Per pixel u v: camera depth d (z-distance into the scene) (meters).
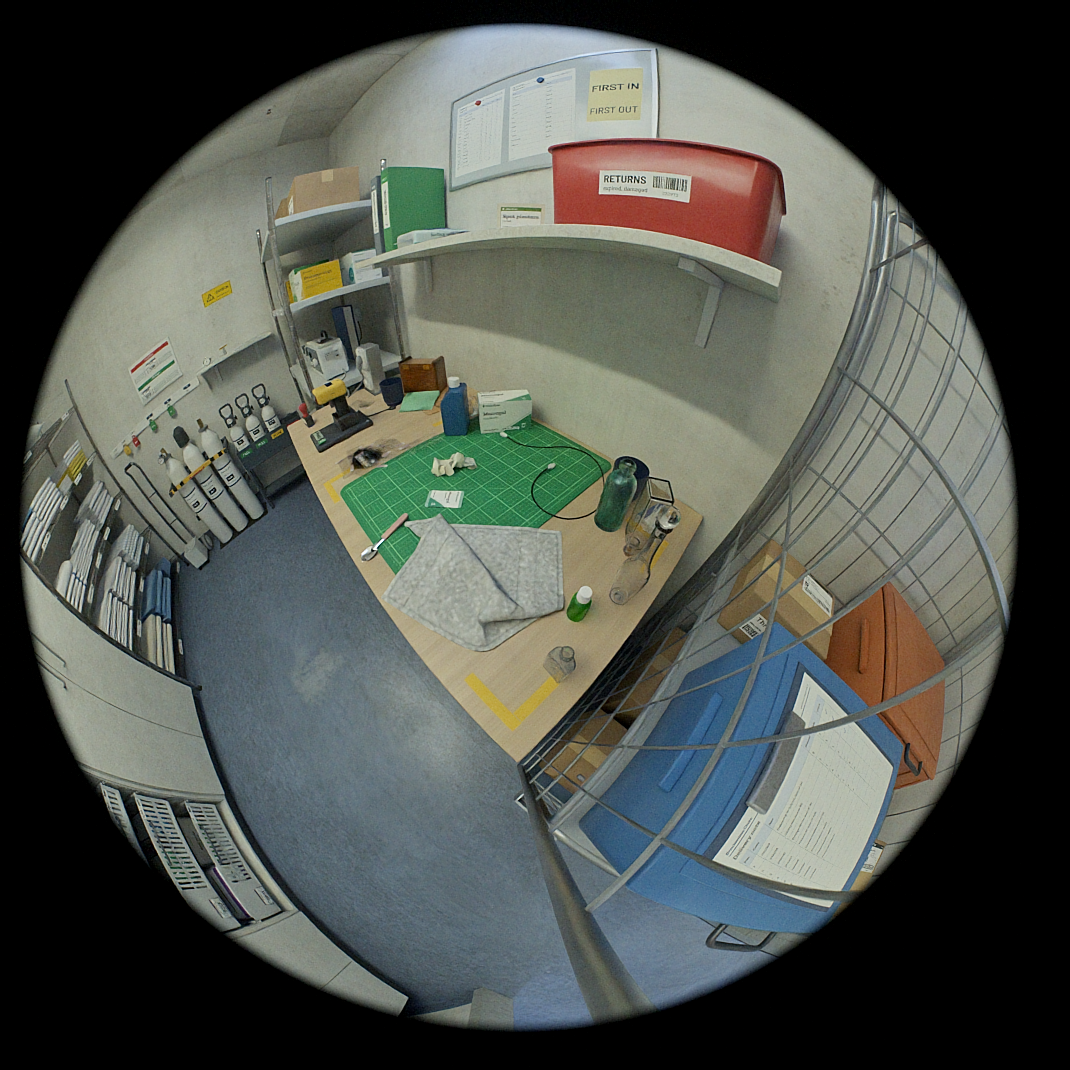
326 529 1.665
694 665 0.404
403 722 1.019
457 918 0.429
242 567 1.426
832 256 0.134
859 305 0.135
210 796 0.404
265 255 0.684
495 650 0.446
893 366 0.150
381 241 0.577
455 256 0.696
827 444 0.338
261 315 1.075
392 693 1.096
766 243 0.155
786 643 0.215
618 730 0.727
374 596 1.397
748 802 0.118
